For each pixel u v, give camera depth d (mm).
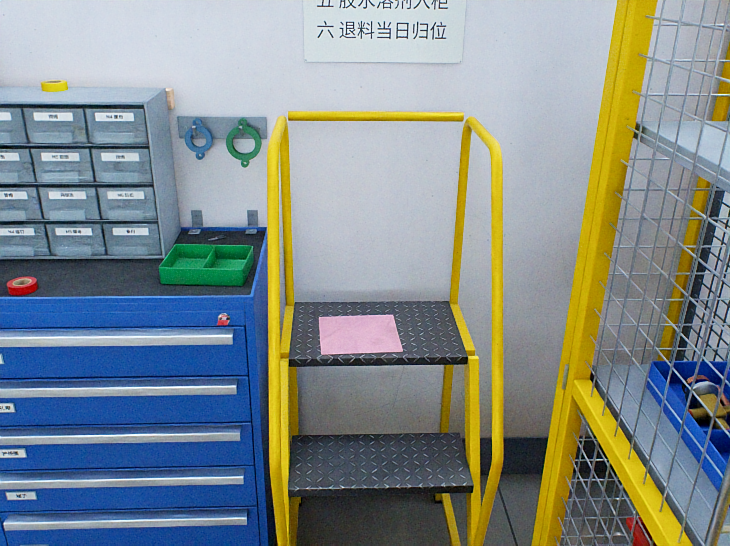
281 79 1811
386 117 1728
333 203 1964
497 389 1440
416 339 1777
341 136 1883
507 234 2030
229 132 1812
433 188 1959
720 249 1899
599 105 1881
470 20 1771
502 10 1765
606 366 1222
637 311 2163
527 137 1909
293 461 1709
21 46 1746
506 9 1764
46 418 1657
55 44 1748
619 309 2157
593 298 1118
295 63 1796
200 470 1738
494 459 1447
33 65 1767
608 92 1025
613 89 1009
